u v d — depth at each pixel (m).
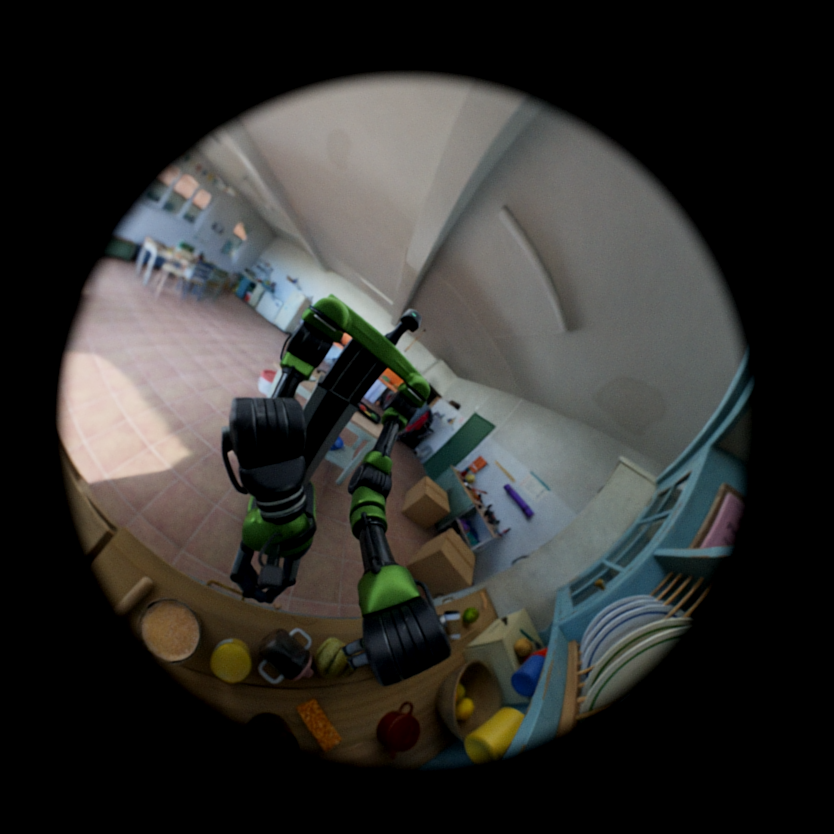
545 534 1.134
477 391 4.007
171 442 0.353
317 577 0.648
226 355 1.245
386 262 1.839
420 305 2.652
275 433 0.106
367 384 0.683
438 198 0.413
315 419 0.660
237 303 2.313
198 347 0.831
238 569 0.064
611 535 0.242
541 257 0.507
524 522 1.434
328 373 0.574
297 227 1.366
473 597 0.443
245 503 0.657
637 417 0.529
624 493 0.276
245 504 0.652
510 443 2.348
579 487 1.100
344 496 1.477
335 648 0.094
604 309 0.404
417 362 5.542
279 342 2.985
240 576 0.063
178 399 0.489
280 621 0.104
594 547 0.279
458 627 0.247
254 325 2.436
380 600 0.095
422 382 0.587
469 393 4.267
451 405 4.287
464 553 1.226
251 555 0.080
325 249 2.261
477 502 1.961
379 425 1.585
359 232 1.311
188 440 0.485
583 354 0.824
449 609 0.344
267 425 0.101
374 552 0.167
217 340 1.183
